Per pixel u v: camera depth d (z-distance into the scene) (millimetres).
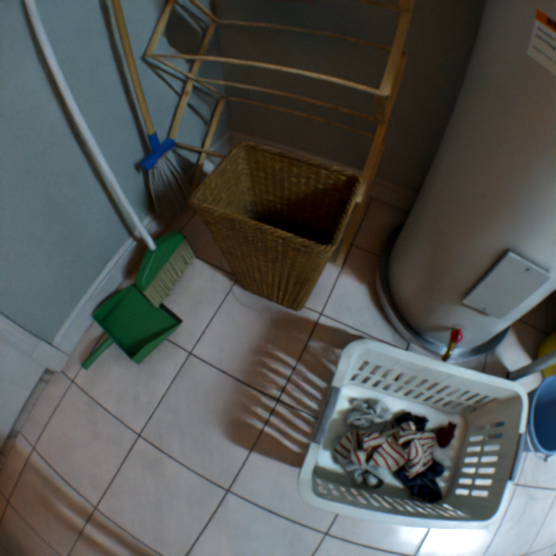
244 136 1379
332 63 916
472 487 591
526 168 398
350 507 508
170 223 1246
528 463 667
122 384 907
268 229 633
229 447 809
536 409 728
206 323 1017
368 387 866
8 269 645
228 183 809
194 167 1273
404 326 985
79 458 766
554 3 148
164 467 772
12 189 581
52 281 810
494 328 743
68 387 894
